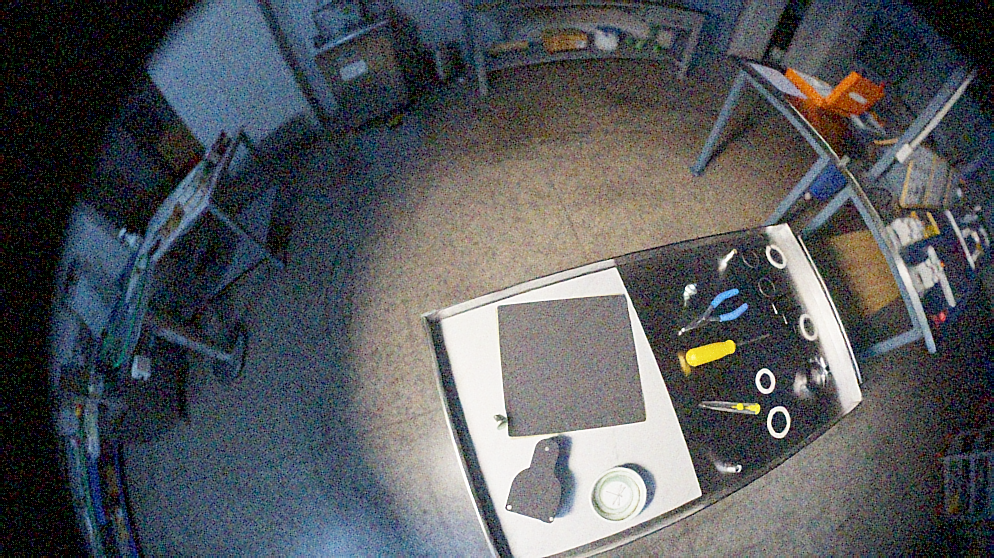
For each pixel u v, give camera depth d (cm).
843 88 63.4
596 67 199.1
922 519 115.1
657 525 49.9
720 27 202.7
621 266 62.7
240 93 94.4
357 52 113.1
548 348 58.0
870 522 119.1
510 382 56.5
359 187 161.3
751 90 209.9
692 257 64.0
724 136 181.7
